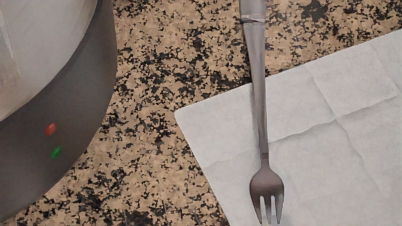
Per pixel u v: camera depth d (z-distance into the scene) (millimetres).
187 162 580
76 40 475
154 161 581
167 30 628
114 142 587
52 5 438
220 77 610
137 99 602
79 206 566
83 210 565
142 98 603
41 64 454
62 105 485
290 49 620
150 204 566
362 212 561
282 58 616
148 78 610
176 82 608
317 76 608
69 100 489
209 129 590
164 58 617
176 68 613
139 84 608
